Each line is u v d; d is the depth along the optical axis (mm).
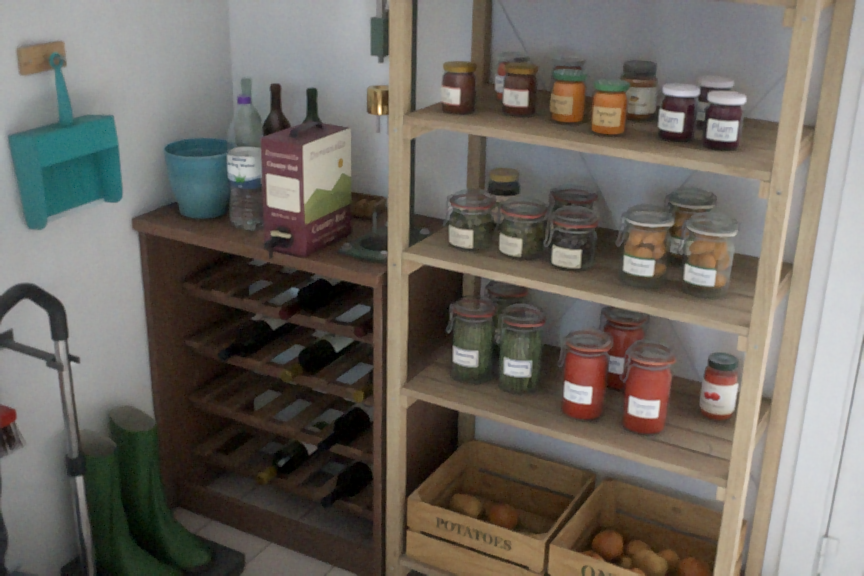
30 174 2331
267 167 2453
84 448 2677
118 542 2664
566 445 2804
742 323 2048
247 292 3157
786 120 1872
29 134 2315
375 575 2721
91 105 2528
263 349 2906
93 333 2685
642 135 2136
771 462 2493
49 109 2422
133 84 2631
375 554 2697
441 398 2443
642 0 2335
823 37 2181
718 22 2272
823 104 2184
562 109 2187
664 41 2340
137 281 2785
